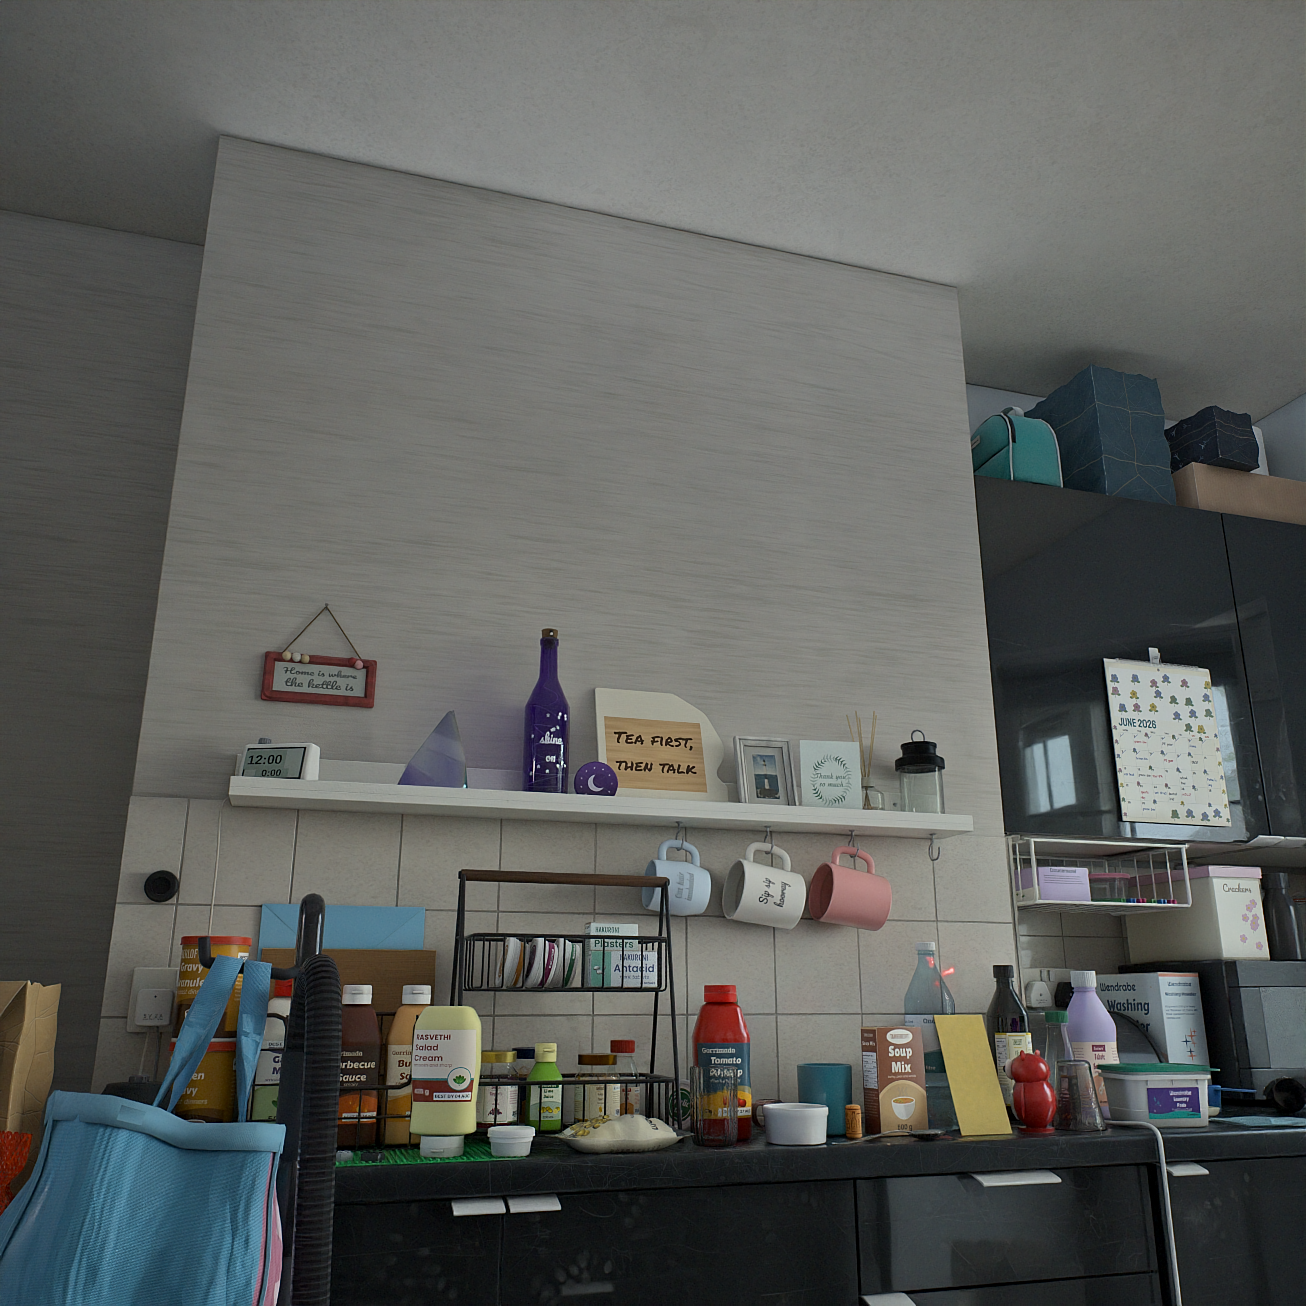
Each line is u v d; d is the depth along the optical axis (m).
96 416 2.146
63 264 2.206
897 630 2.156
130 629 2.060
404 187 2.093
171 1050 1.487
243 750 1.737
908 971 1.964
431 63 1.859
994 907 2.049
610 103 1.942
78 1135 0.850
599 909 1.829
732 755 1.982
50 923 1.894
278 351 1.931
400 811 1.748
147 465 2.150
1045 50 1.835
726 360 2.206
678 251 2.243
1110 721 2.287
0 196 2.165
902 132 2.008
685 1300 1.441
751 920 1.826
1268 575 2.529
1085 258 2.348
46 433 2.109
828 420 2.241
